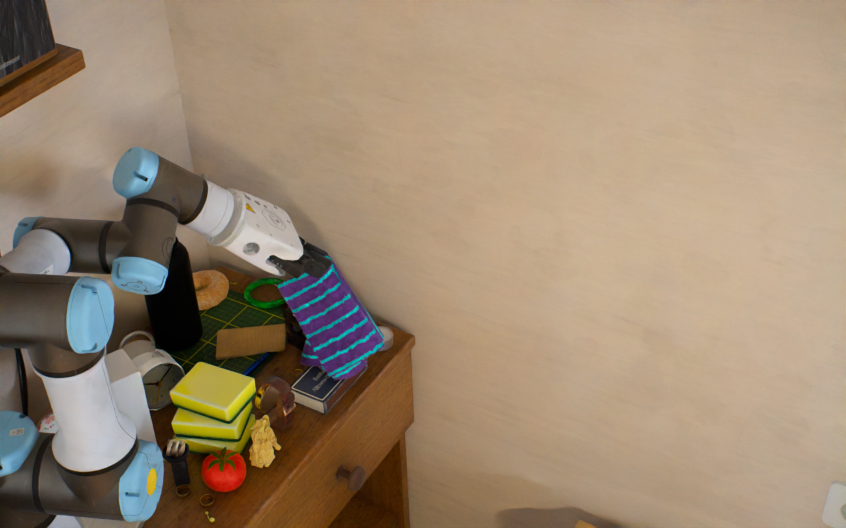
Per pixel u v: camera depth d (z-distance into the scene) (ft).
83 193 5.402
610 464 5.640
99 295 3.714
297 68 5.298
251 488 4.934
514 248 5.203
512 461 6.011
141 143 5.659
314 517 5.348
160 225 4.368
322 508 5.395
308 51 5.206
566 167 4.809
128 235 4.330
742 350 4.848
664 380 5.164
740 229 4.533
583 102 4.593
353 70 5.128
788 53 4.044
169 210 4.415
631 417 5.394
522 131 4.827
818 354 4.660
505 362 5.636
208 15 5.410
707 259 4.691
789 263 4.501
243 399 5.000
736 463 5.208
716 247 4.637
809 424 4.875
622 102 4.500
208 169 6.012
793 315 4.622
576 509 5.953
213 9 5.372
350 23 4.993
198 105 5.785
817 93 4.068
